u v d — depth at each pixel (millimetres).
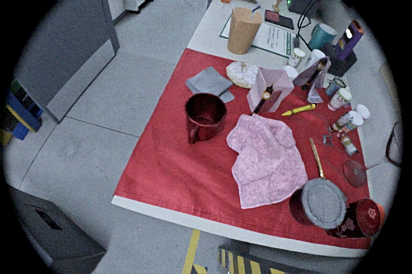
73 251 694
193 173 374
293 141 421
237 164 370
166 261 1026
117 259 995
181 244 1083
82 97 1543
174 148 397
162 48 1993
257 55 606
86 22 1292
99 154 1306
